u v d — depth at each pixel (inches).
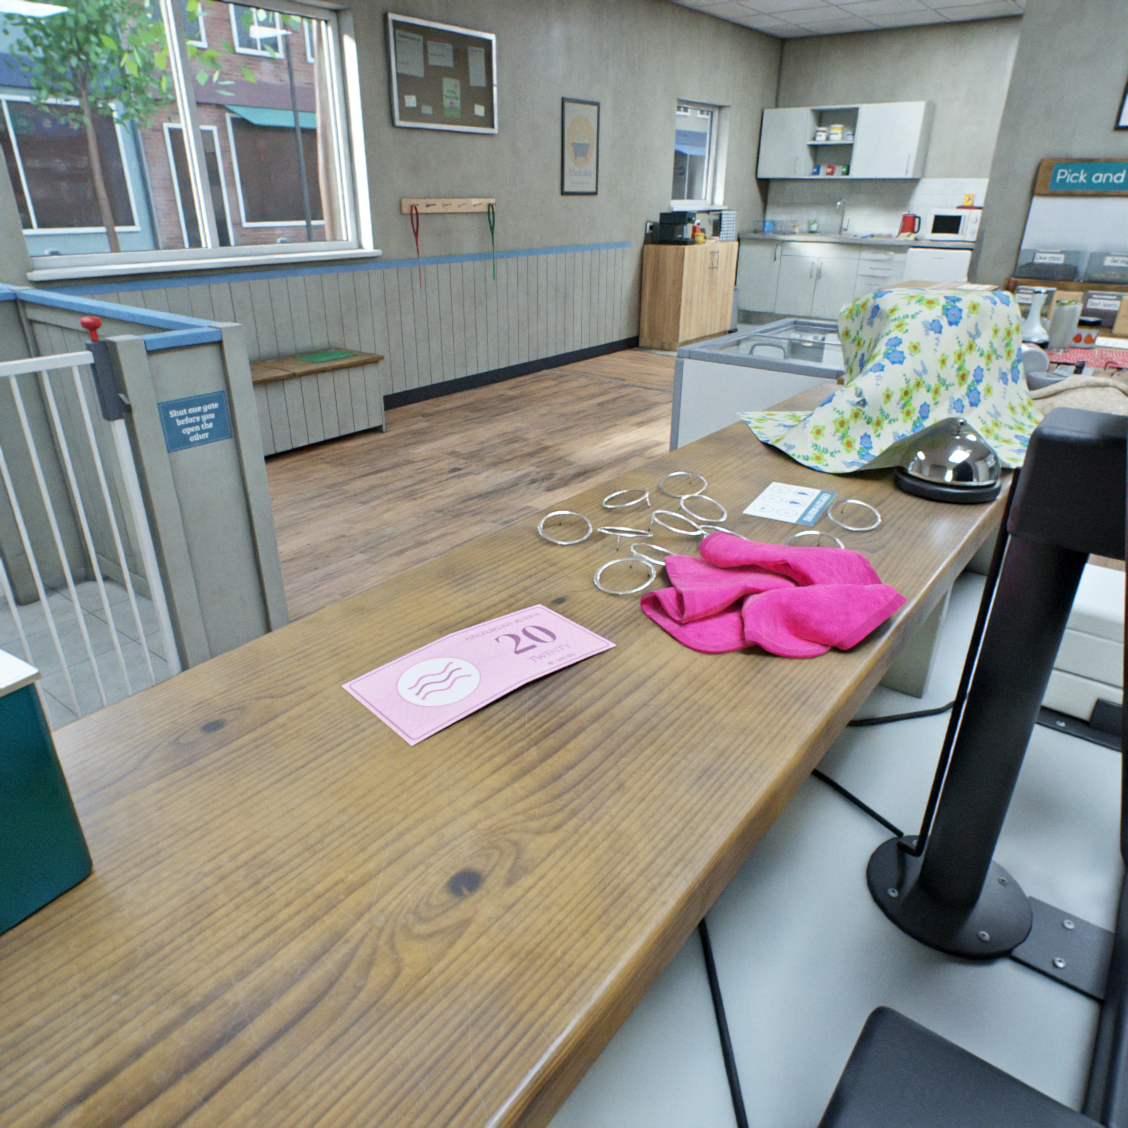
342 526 136.81
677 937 11.73
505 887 11.71
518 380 241.00
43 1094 9.00
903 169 295.72
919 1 253.81
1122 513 15.15
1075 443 15.24
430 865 12.08
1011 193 160.63
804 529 24.12
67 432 106.58
